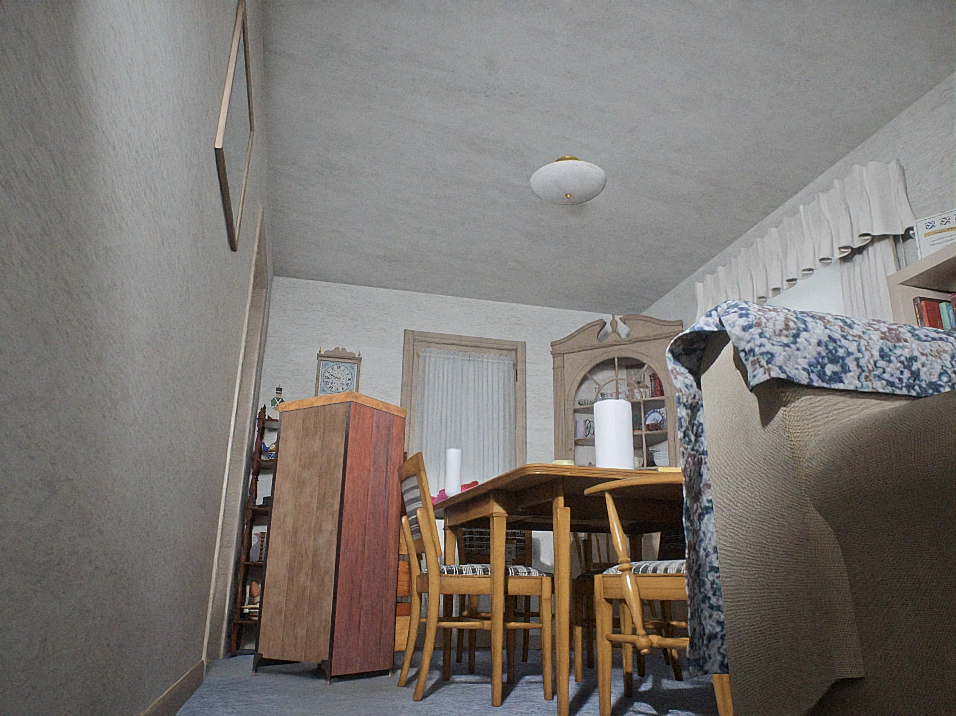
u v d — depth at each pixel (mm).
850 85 2978
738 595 998
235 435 3951
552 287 5063
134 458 1338
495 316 5287
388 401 4887
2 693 791
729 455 1053
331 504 3039
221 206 2151
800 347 978
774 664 909
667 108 3154
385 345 5004
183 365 1770
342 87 3059
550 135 3362
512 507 2602
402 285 5075
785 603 901
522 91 3065
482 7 2620
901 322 2617
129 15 1025
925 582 734
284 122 3298
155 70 1207
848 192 3173
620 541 2002
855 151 3402
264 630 3050
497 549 2511
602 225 4187
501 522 2543
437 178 3735
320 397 3257
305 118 3268
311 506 3100
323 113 3231
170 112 1352
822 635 832
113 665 1314
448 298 5236
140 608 1516
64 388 912
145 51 1131
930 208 2942
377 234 4344
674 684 2978
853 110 3134
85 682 1132
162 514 1675
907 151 3088
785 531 915
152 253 1325
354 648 2923
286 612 3009
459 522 2977
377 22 2698
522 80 2998
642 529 3385
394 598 3178
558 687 2094
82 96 870
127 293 1176
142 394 1355
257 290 4235
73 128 851
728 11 2611
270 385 4718
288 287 4955
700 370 1154
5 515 760
